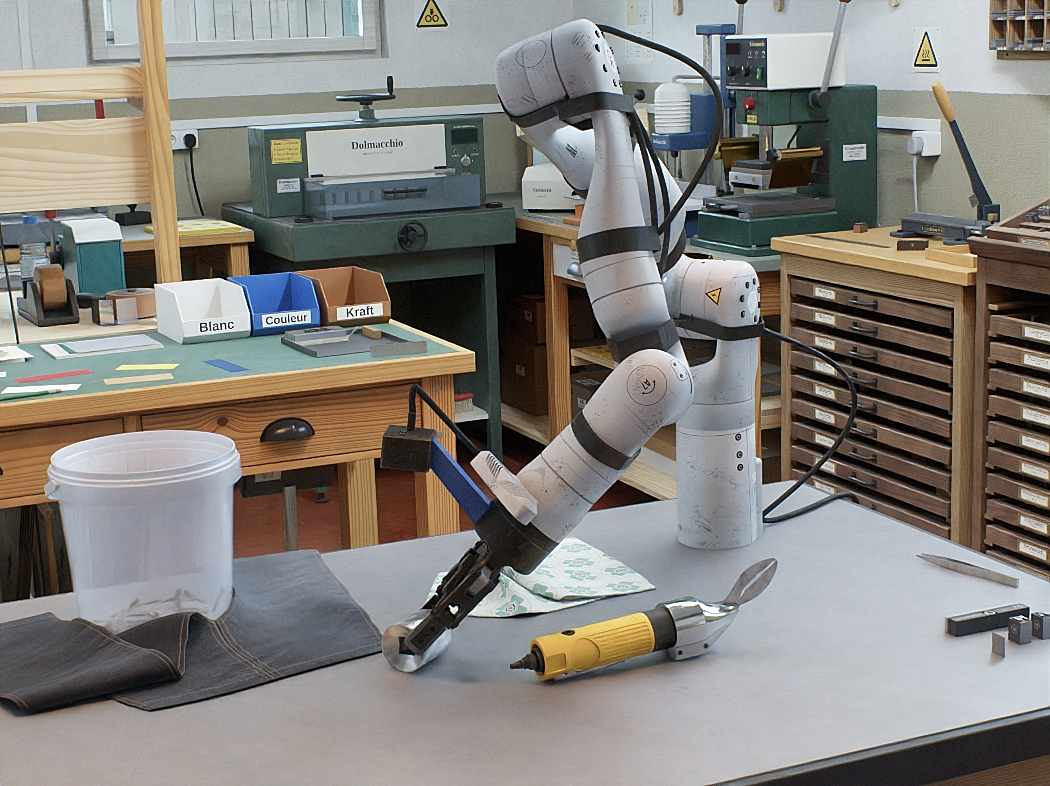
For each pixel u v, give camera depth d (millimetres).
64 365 3351
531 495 1652
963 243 4190
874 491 4443
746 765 1454
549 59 1665
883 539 2066
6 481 3059
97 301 3806
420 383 3349
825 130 4825
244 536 5414
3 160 3604
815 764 1457
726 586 1914
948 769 1506
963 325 3864
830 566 1971
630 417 1632
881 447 4383
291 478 3956
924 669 1653
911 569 1951
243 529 5491
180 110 6220
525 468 1678
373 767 1475
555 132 1738
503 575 1891
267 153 5675
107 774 1479
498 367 5943
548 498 1650
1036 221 3731
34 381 3203
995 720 1534
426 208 5847
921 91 4857
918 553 2008
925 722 1530
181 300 3706
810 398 4549
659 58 6190
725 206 4760
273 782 1452
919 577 1922
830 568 1964
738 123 4874
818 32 4865
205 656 1745
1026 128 4481
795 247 4416
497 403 5965
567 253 5591
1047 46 4195
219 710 1611
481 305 5961
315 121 6414
